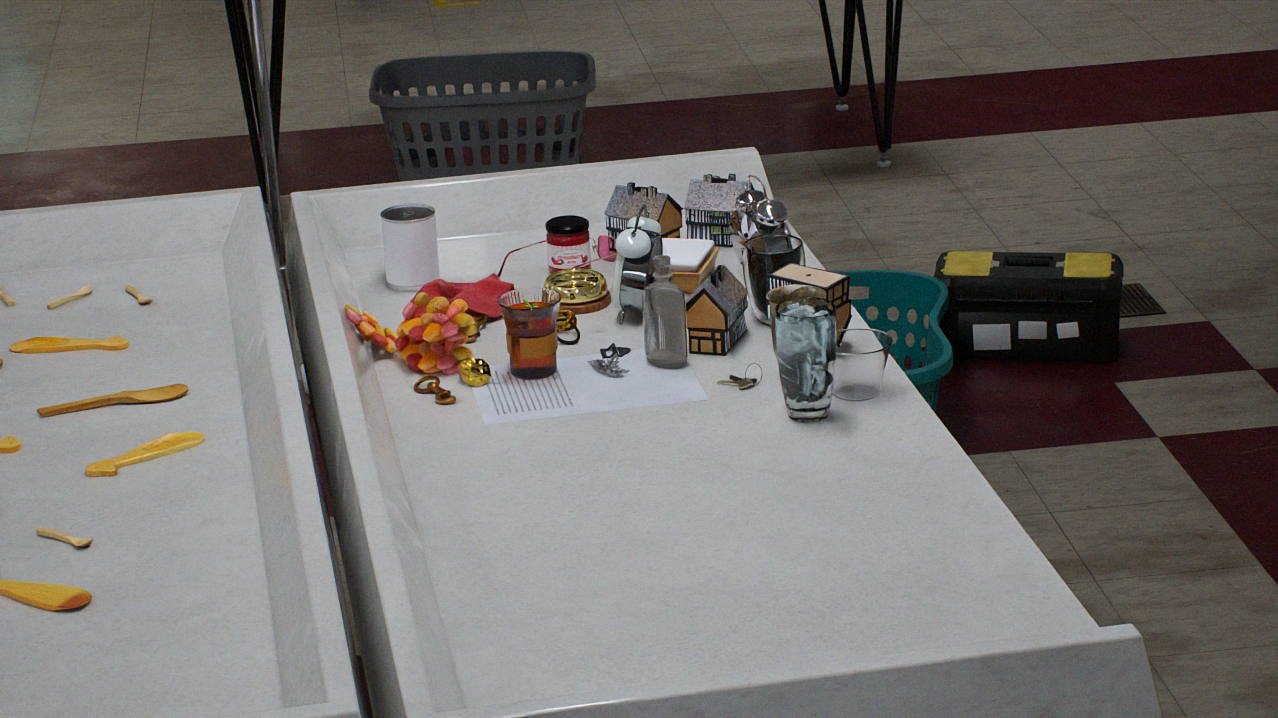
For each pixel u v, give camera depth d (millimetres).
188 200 4328
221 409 3711
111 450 3596
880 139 7349
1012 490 5398
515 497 3395
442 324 3784
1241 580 4989
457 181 4347
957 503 3318
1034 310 5982
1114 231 6807
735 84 8212
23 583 3214
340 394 3523
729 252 4213
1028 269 6012
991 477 5460
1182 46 8362
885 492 3357
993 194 7123
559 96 7250
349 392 3528
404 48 8783
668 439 3542
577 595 3132
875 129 7340
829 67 8338
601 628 3053
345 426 3422
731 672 2942
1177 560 5076
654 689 2745
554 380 3752
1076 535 5195
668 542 3253
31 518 3406
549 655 2998
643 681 2933
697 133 7759
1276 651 4732
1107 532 5201
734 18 8944
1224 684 4631
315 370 3815
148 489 3471
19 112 8280
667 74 8351
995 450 5584
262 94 4641
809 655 2970
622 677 2943
